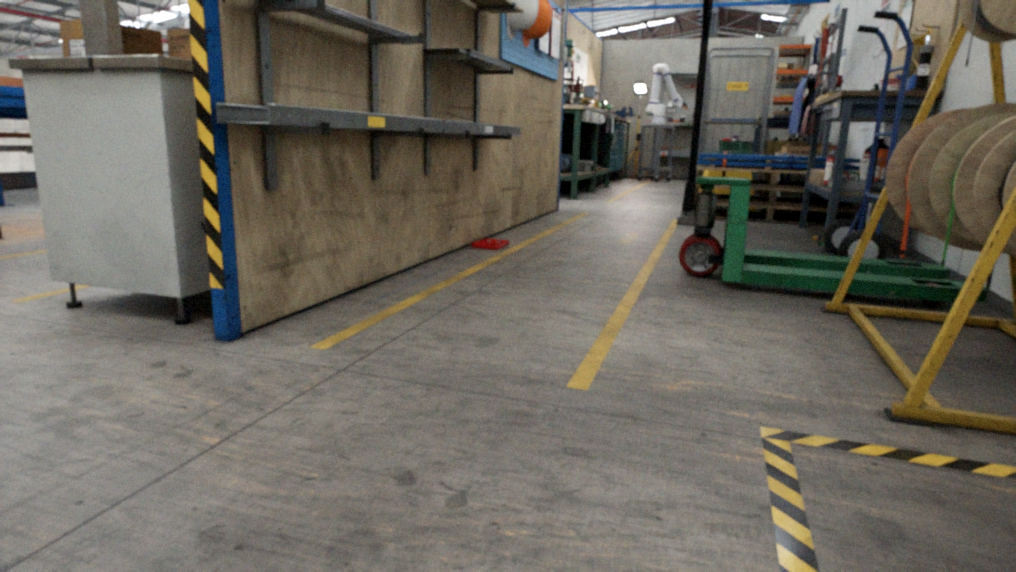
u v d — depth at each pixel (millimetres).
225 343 1673
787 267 2505
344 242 2166
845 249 2858
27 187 5741
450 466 1079
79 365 1489
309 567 818
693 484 1044
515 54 3634
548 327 1898
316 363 1546
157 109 1662
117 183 1762
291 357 1582
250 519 916
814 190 3904
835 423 1291
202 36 1509
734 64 9597
